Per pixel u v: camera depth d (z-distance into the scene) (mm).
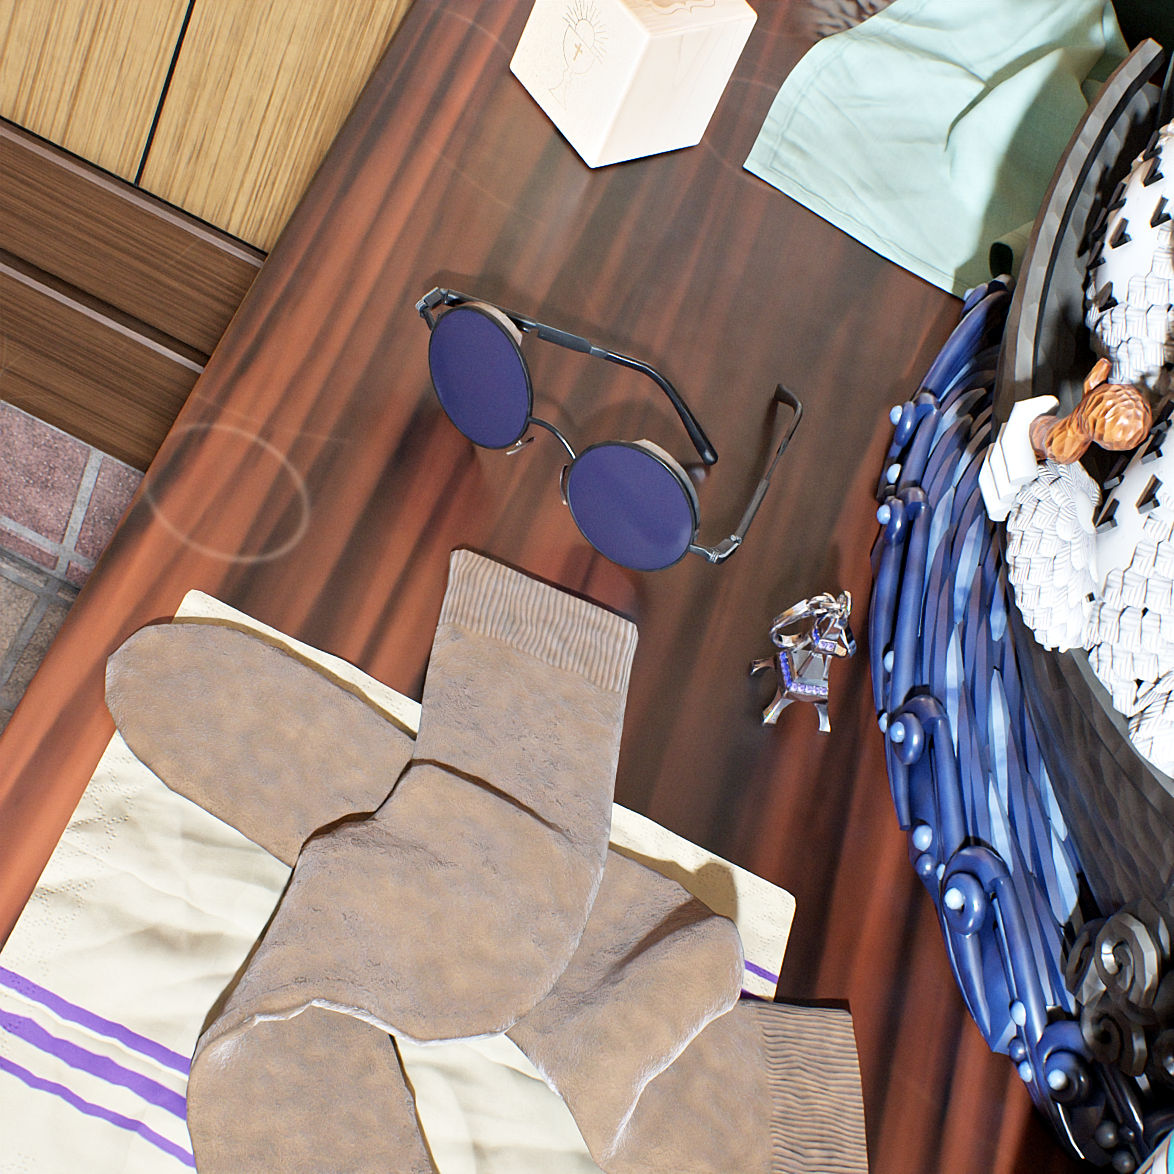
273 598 900
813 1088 844
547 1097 812
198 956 797
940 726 927
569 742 898
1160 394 924
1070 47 1215
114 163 1767
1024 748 926
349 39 1666
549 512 975
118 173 1771
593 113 1102
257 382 962
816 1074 848
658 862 887
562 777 884
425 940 807
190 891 812
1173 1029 820
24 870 796
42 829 808
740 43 1113
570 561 963
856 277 1134
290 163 1732
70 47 1722
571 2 1097
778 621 939
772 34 1228
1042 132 1198
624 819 894
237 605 892
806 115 1194
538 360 1025
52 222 1792
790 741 947
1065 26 1254
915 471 1013
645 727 926
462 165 1084
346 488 945
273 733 852
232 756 839
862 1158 834
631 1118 809
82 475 1909
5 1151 735
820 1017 861
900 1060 874
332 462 951
